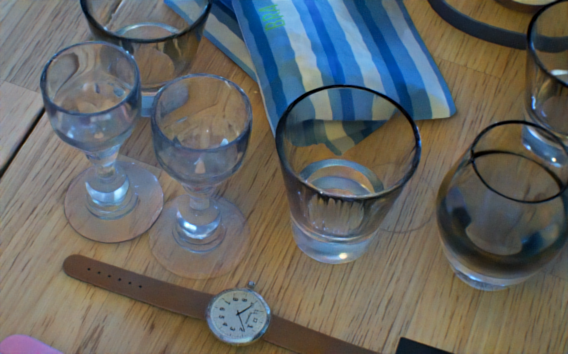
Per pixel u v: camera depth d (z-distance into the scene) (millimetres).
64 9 910
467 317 757
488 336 749
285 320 746
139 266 773
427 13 920
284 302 760
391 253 785
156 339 741
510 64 891
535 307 763
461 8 925
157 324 747
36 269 768
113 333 742
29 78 866
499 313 760
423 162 832
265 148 835
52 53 882
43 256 775
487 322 756
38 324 744
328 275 774
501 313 760
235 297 751
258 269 775
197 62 881
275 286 767
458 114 860
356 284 770
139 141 835
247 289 754
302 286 768
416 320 755
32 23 900
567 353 743
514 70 888
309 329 744
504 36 894
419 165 830
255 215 800
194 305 750
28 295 756
